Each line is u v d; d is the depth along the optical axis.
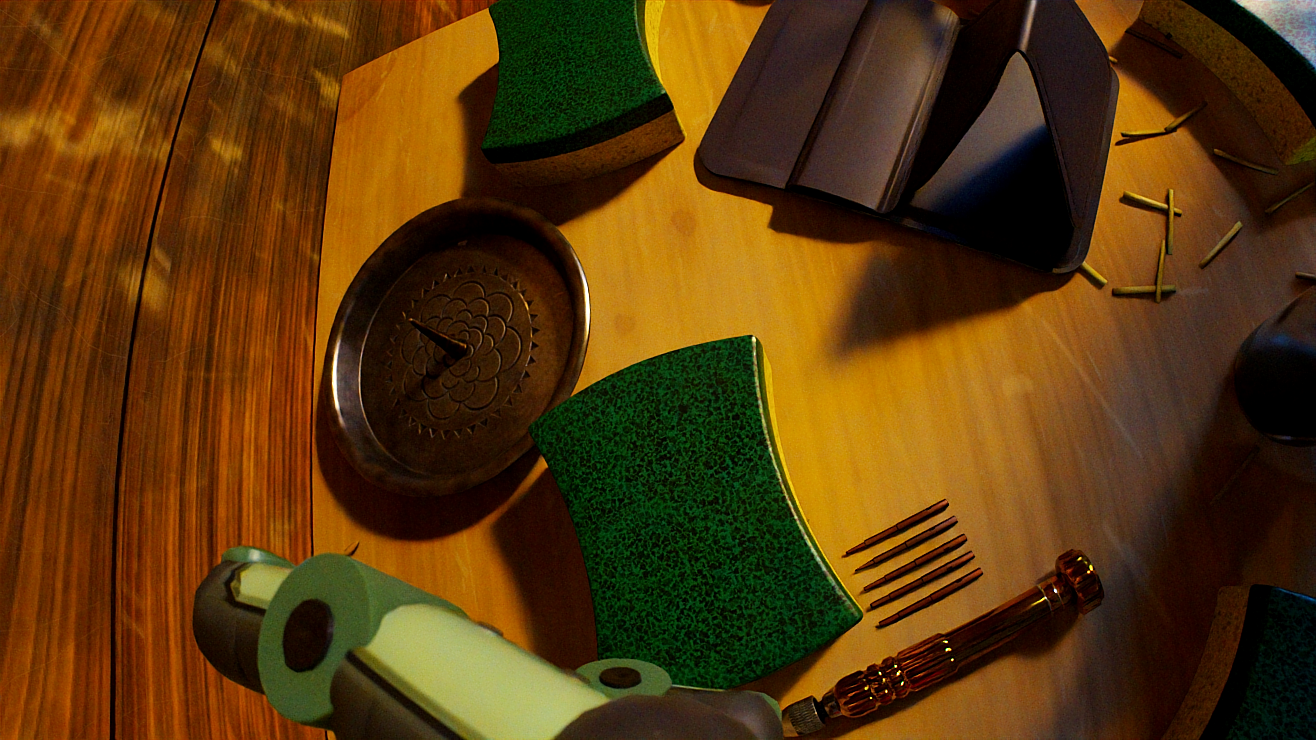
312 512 0.255
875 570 0.184
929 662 0.161
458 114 0.286
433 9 0.457
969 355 0.193
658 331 0.226
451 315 0.248
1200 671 0.143
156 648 0.168
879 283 0.208
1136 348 0.177
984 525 0.178
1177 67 0.195
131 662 0.161
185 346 0.210
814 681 0.180
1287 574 0.144
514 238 0.249
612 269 0.238
